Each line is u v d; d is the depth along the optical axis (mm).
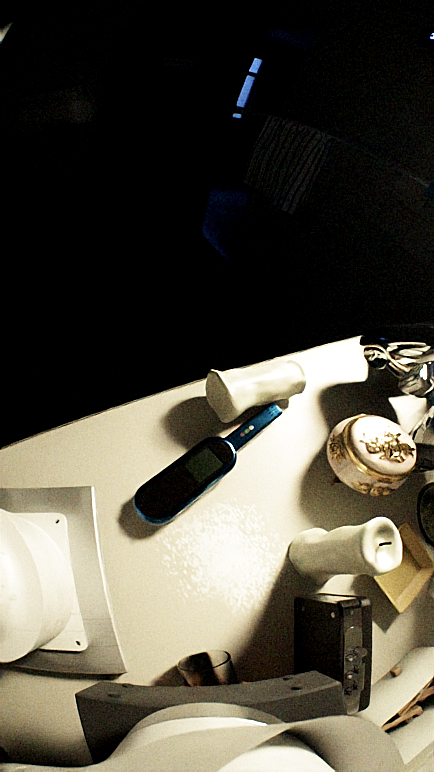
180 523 255
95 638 159
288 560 265
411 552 298
